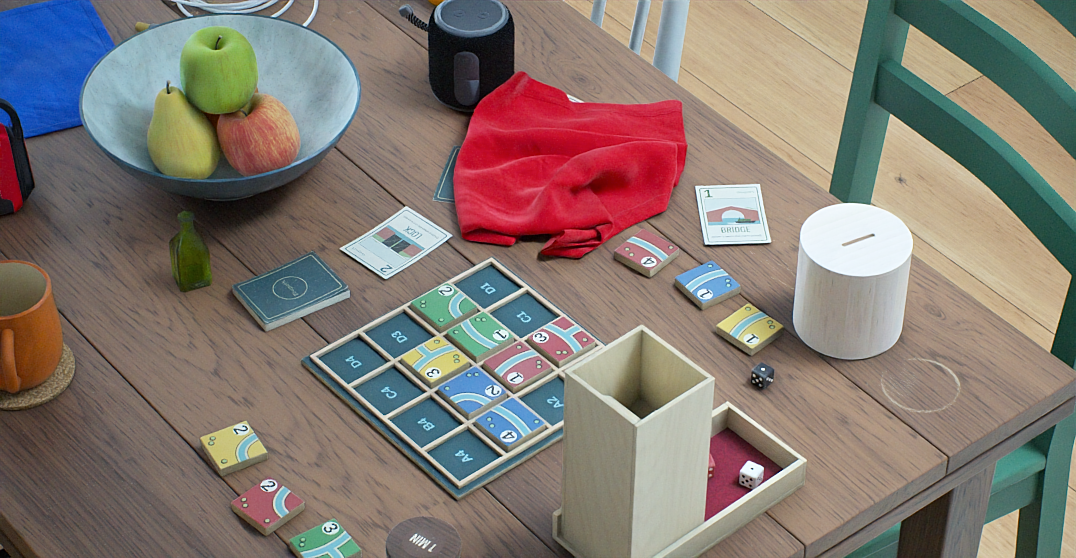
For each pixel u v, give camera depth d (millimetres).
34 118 2562
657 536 2073
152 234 2430
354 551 2110
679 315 2353
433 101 2595
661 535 2076
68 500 2163
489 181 2467
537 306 2351
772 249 2426
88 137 2542
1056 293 3519
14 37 2666
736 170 2517
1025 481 2648
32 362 2226
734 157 2533
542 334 2307
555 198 2430
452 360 2279
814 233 2287
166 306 2352
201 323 2335
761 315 2340
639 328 2053
